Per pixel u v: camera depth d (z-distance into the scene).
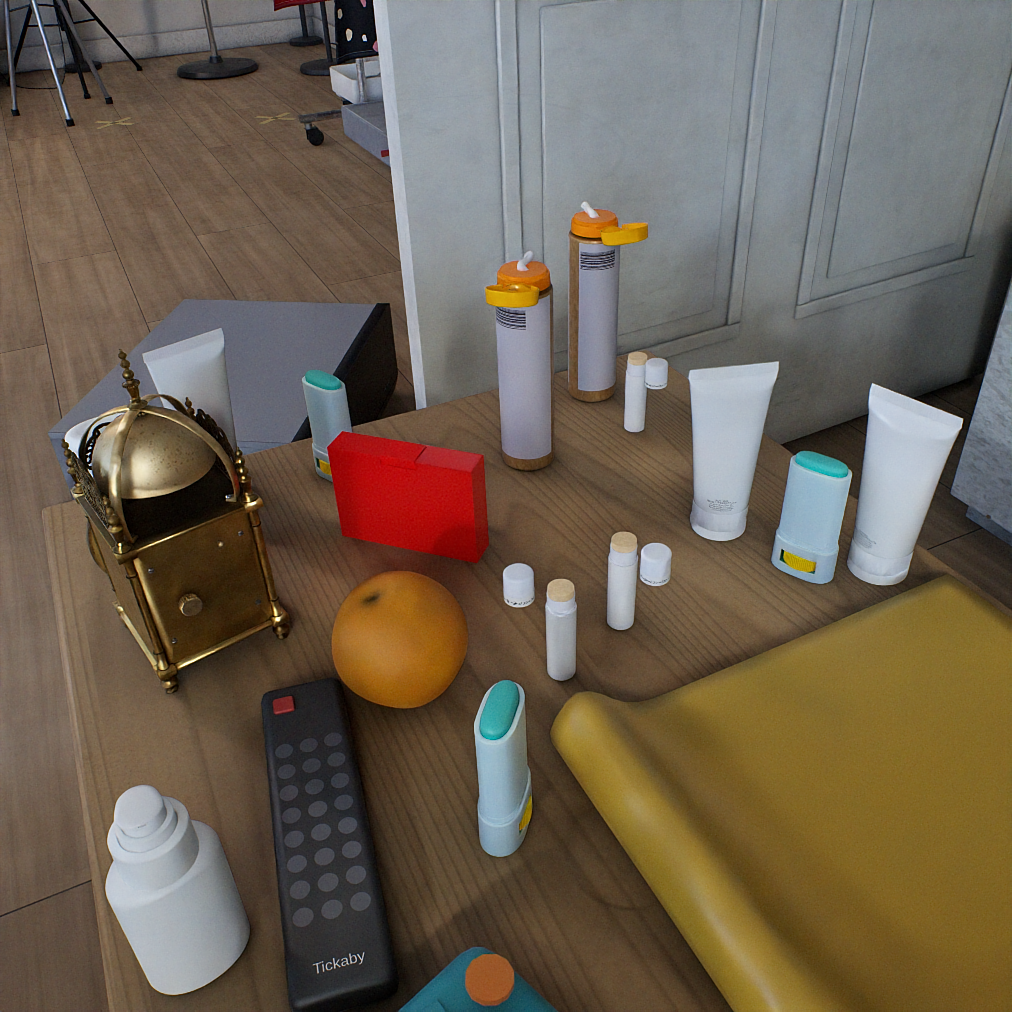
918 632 0.515
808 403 1.438
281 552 0.606
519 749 0.399
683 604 0.553
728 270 1.223
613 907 0.400
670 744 0.455
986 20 1.210
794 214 1.228
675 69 1.032
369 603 0.469
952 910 0.385
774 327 1.318
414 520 0.588
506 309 0.603
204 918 0.357
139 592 0.469
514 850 0.422
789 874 0.399
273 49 4.381
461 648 0.478
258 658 0.528
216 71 3.876
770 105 1.122
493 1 0.905
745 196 1.167
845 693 0.482
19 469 1.484
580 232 0.674
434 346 1.070
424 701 0.477
